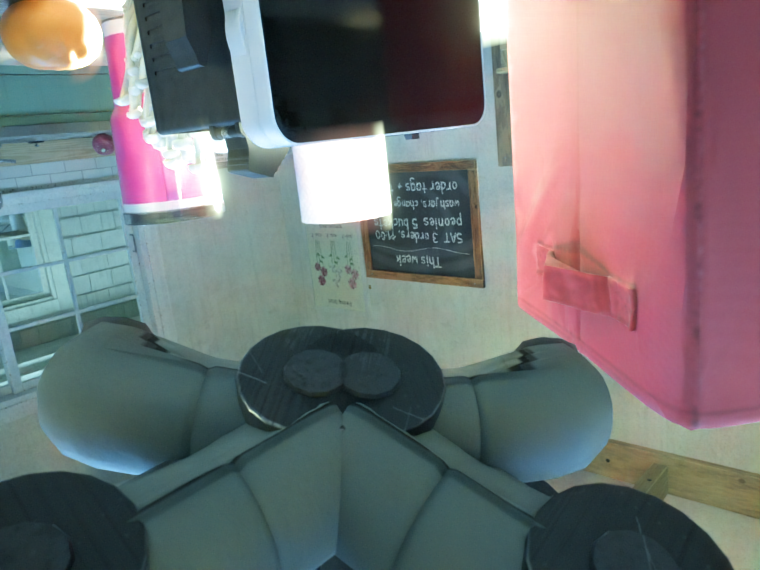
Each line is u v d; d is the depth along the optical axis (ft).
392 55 0.968
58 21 1.535
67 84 8.348
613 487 0.193
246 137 0.915
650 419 9.483
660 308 1.154
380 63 0.952
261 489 0.184
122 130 1.910
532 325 10.395
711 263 1.058
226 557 0.173
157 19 0.965
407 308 12.064
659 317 1.161
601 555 0.172
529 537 0.176
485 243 10.593
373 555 0.192
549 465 0.234
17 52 1.558
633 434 9.718
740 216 1.044
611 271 1.332
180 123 0.991
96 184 10.585
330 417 0.204
